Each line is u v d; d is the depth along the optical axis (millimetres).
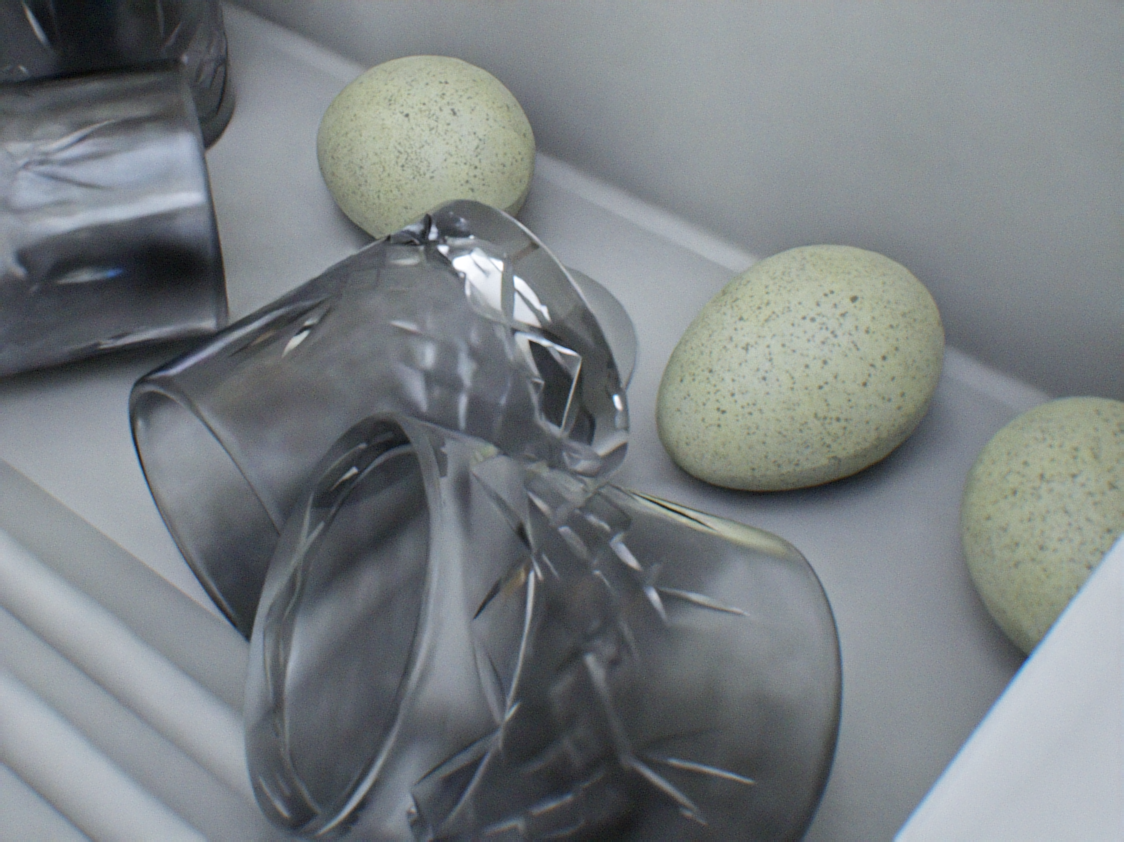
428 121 534
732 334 469
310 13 653
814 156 526
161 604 465
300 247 581
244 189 605
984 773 130
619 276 564
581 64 572
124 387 536
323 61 657
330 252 578
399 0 616
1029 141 473
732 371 465
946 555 475
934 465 499
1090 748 131
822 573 472
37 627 427
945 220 505
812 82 512
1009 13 458
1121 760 130
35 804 364
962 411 514
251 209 596
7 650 417
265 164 614
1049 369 507
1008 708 134
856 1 488
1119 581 142
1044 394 511
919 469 498
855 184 520
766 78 523
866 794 423
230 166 614
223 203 599
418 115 535
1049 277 491
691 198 569
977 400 517
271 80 652
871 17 487
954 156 492
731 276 561
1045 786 129
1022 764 130
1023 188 482
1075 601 142
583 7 559
